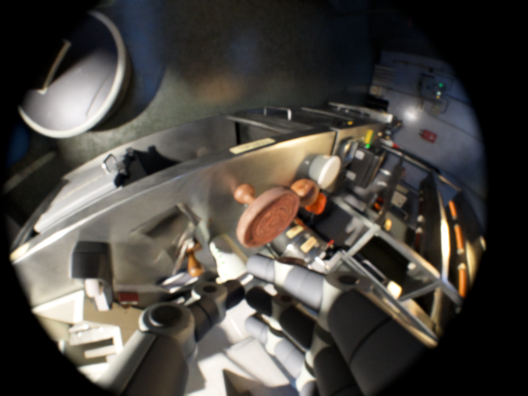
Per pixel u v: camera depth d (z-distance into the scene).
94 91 0.300
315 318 0.057
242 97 0.943
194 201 0.222
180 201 0.207
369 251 1.832
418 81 1.051
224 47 0.644
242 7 0.477
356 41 1.045
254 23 0.592
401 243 0.292
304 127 0.479
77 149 0.484
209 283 0.095
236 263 0.243
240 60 0.752
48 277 0.090
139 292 0.263
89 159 0.564
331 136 0.350
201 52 0.605
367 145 0.475
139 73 0.501
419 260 0.227
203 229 0.270
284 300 0.077
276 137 0.286
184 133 0.693
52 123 0.229
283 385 0.215
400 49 0.921
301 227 0.342
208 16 0.455
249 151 0.231
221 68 0.733
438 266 0.189
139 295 0.270
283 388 0.205
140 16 0.284
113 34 0.205
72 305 0.125
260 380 0.240
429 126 1.264
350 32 0.912
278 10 0.559
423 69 0.834
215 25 0.516
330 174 0.349
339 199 0.486
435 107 0.981
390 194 0.466
